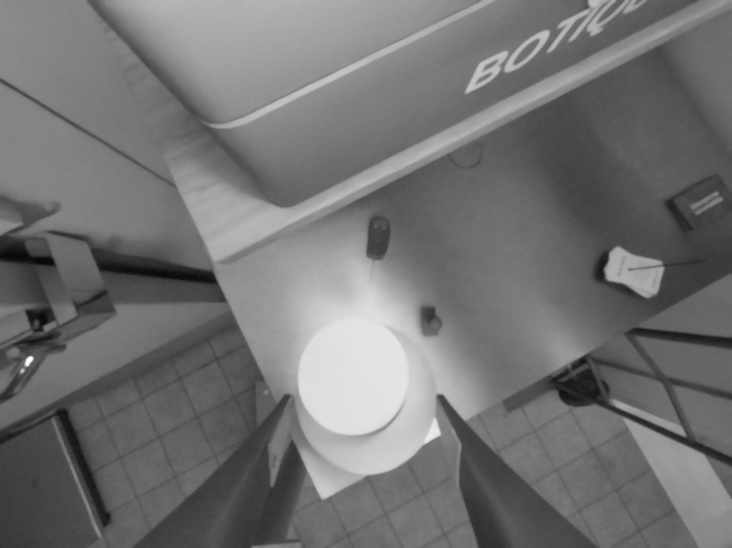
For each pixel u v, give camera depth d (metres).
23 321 0.372
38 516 1.325
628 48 0.161
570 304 0.603
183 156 0.156
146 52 0.056
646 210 0.621
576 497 1.405
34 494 1.334
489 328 0.599
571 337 0.596
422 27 0.079
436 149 0.157
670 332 0.724
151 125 0.158
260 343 0.598
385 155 0.144
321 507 1.406
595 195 0.625
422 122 0.129
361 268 0.612
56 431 1.360
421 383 0.136
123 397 1.460
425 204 0.625
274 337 0.599
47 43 0.220
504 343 0.596
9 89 0.234
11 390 0.390
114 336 0.677
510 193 0.626
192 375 1.469
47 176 0.321
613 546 1.384
